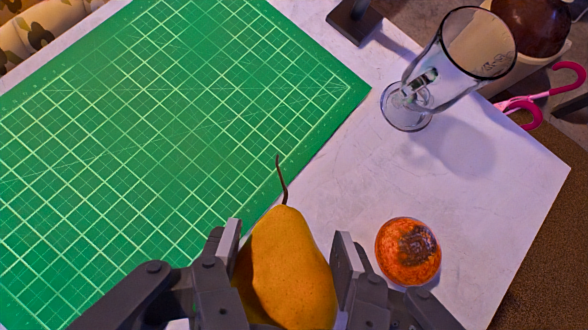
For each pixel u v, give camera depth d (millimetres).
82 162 333
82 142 338
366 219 367
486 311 360
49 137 334
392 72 424
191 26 393
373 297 116
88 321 87
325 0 437
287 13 422
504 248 383
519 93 1466
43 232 311
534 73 1510
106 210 324
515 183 409
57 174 326
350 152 385
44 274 302
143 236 323
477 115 427
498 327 1166
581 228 1325
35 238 308
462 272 368
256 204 349
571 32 1617
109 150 340
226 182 350
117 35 375
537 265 1252
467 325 353
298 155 371
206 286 108
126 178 335
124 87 360
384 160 389
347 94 401
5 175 318
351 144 388
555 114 1449
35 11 478
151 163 343
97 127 344
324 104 393
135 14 385
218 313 91
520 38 1064
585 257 1293
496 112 433
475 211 390
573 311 1226
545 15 1032
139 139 348
